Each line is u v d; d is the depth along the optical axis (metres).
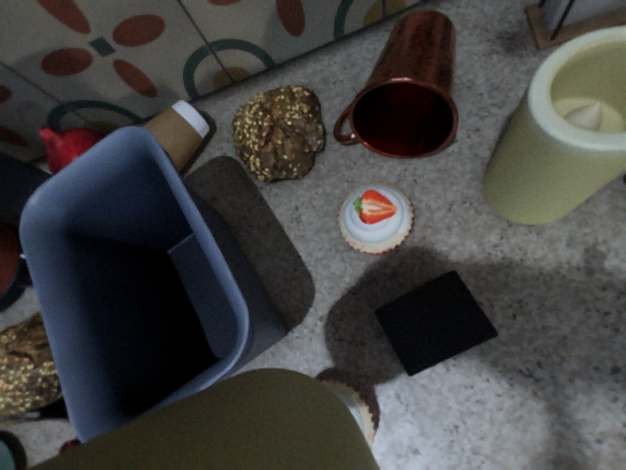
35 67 0.375
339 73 0.402
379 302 0.321
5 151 0.477
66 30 0.346
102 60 0.379
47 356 0.374
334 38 0.409
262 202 0.385
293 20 0.378
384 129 0.357
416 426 0.288
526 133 0.216
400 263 0.325
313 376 0.320
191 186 0.419
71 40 0.355
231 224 0.389
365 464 0.061
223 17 0.360
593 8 0.324
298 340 0.333
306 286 0.345
